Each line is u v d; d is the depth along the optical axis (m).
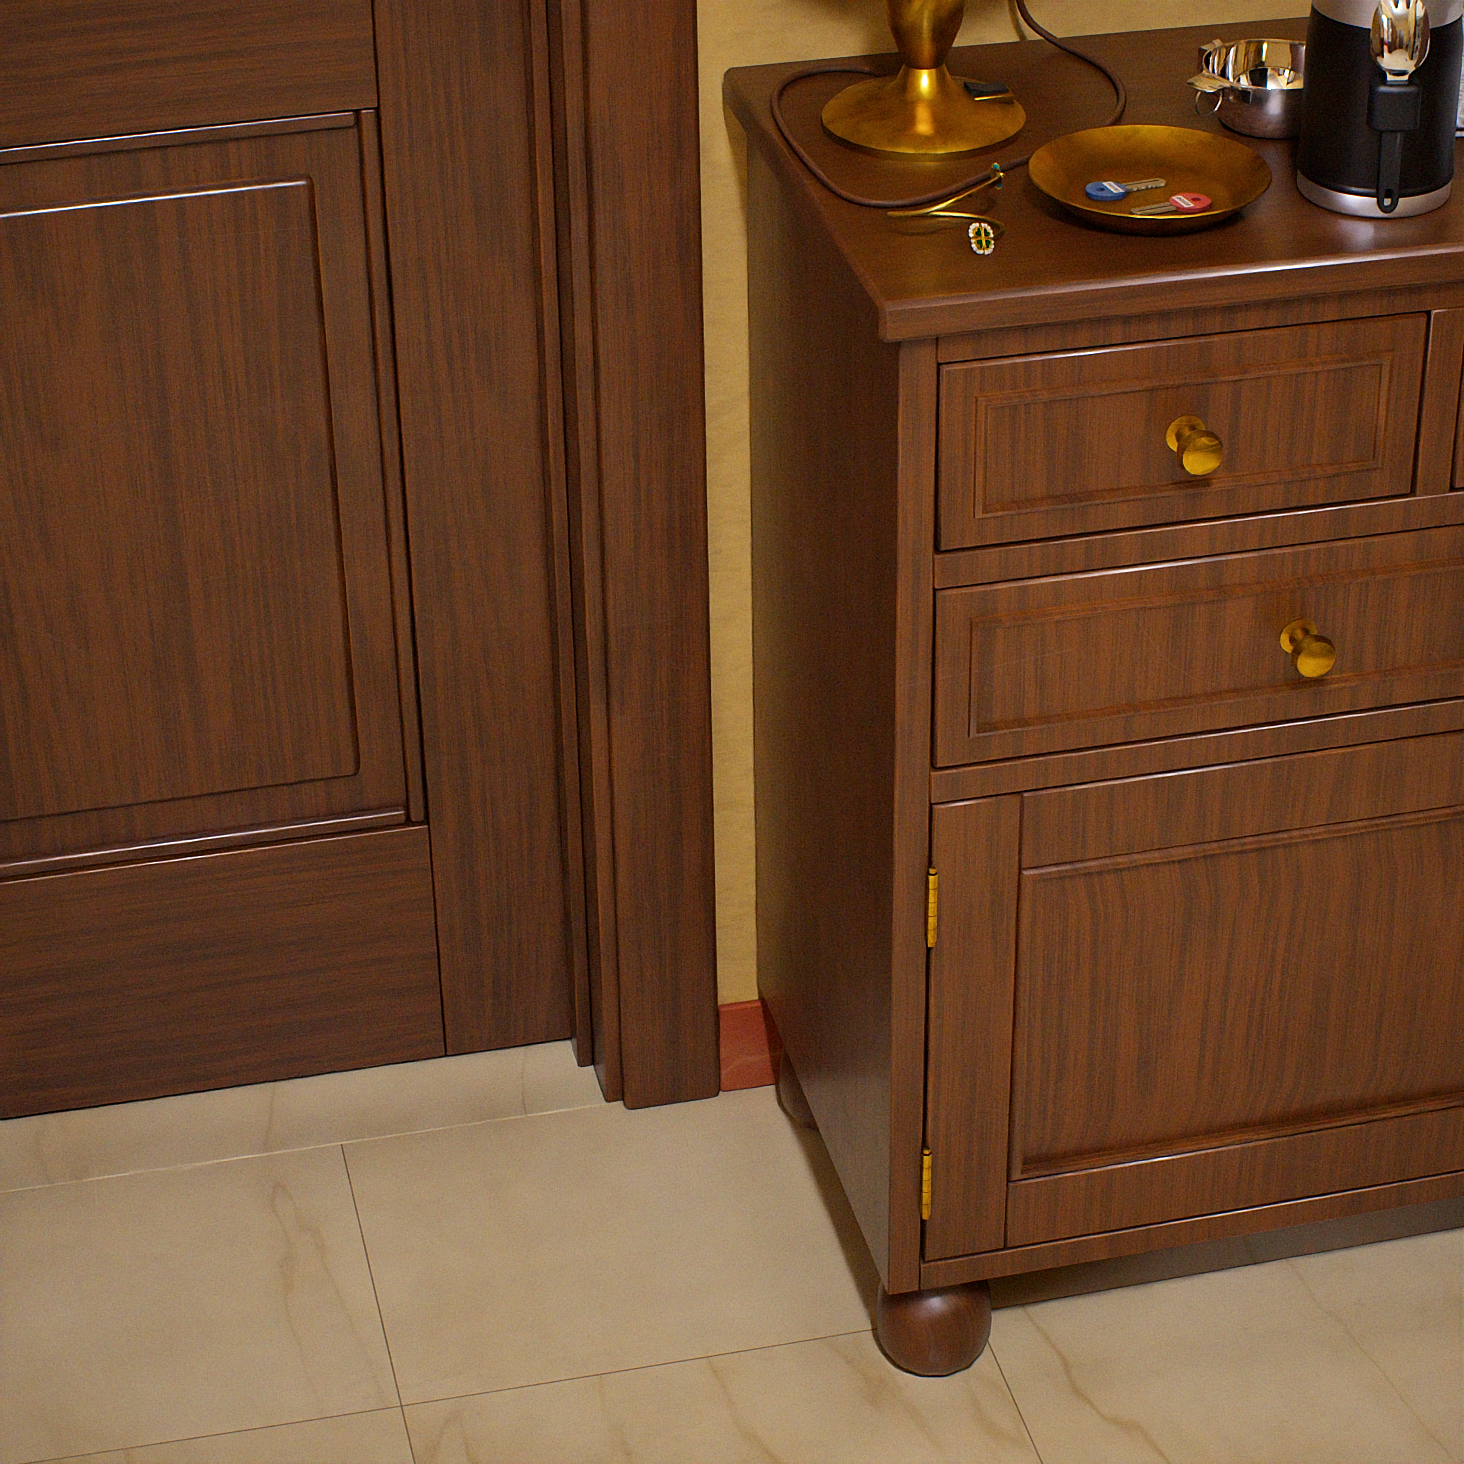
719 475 2.353
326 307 2.322
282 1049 2.609
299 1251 2.463
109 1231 2.484
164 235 2.261
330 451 2.371
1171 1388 2.326
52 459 2.324
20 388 2.292
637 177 2.211
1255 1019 2.216
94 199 2.242
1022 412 1.945
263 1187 2.526
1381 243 1.938
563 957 2.624
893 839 2.077
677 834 2.478
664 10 2.157
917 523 1.966
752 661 2.435
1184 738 2.087
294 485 2.376
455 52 2.237
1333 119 1.948
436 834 2.542
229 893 2.528
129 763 2.458
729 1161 2.546
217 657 2.431
